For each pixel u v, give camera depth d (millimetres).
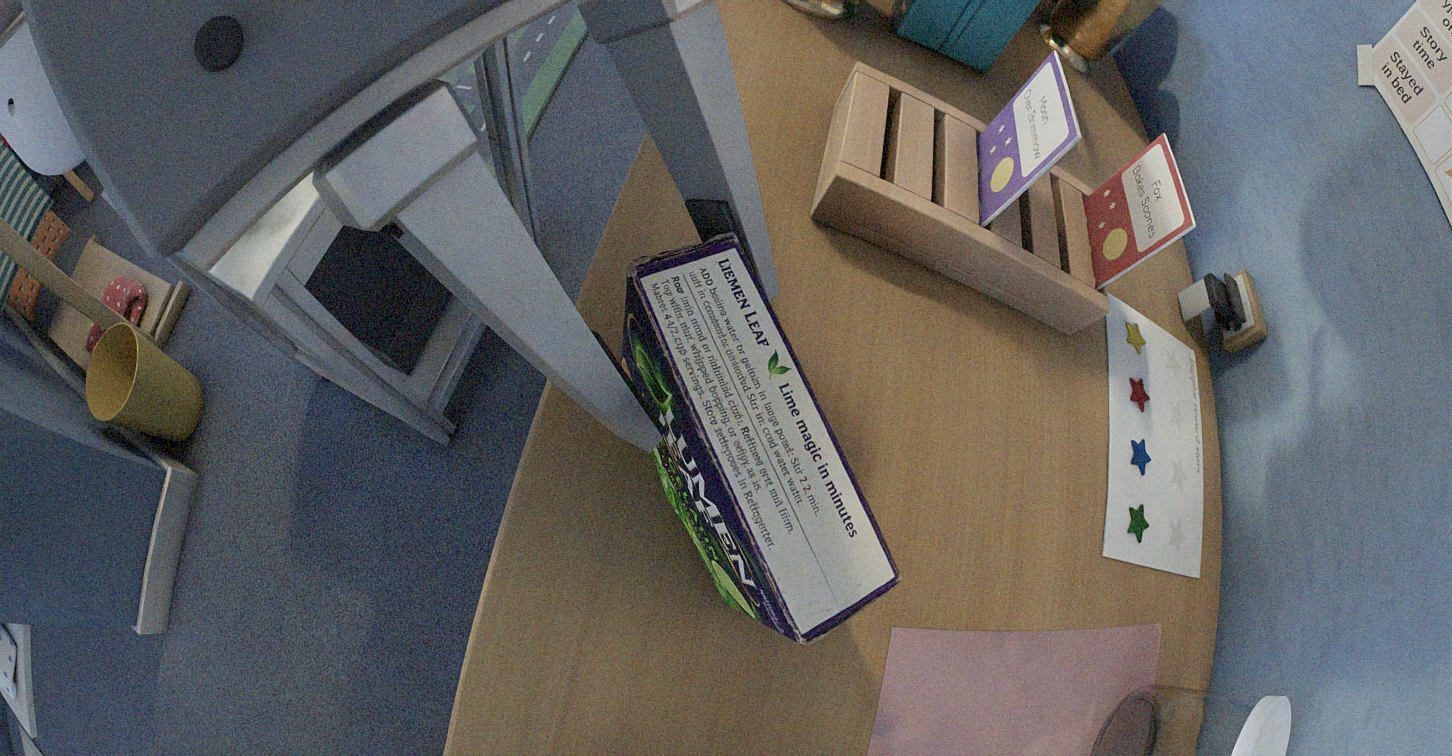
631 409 108
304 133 52
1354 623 97
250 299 298
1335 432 153
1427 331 89
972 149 218
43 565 259
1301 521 162
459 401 895
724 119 107
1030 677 162
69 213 739
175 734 459
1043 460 200
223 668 576
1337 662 97
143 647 509
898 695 153
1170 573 193
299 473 769
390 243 711
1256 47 225
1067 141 152
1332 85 154
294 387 822
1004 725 153
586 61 1265
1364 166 136
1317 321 179
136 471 521
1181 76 320
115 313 582
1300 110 189
